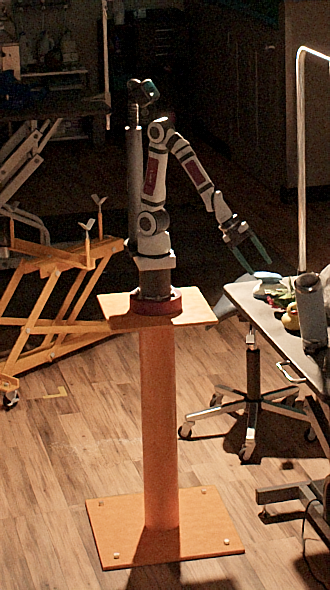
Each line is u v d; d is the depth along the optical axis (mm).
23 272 6040
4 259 7259
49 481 5008
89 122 10044
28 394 5775
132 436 5360
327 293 4274
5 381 5652
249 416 5231
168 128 4366
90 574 4383
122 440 5327
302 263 4838
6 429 5446
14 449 5270
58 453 5229
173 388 4548
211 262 7413
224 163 9580
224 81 9655
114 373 5975
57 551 4526
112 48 10161
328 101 8490
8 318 5987
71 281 7155
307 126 8480
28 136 7150
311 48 4579
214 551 4479
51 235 7960
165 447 4557
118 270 7314
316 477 4994
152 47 10083
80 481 5003
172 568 4408
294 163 8499
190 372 5968
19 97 7132
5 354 6216
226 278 7149
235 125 9474
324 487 4480
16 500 4873
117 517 4711
